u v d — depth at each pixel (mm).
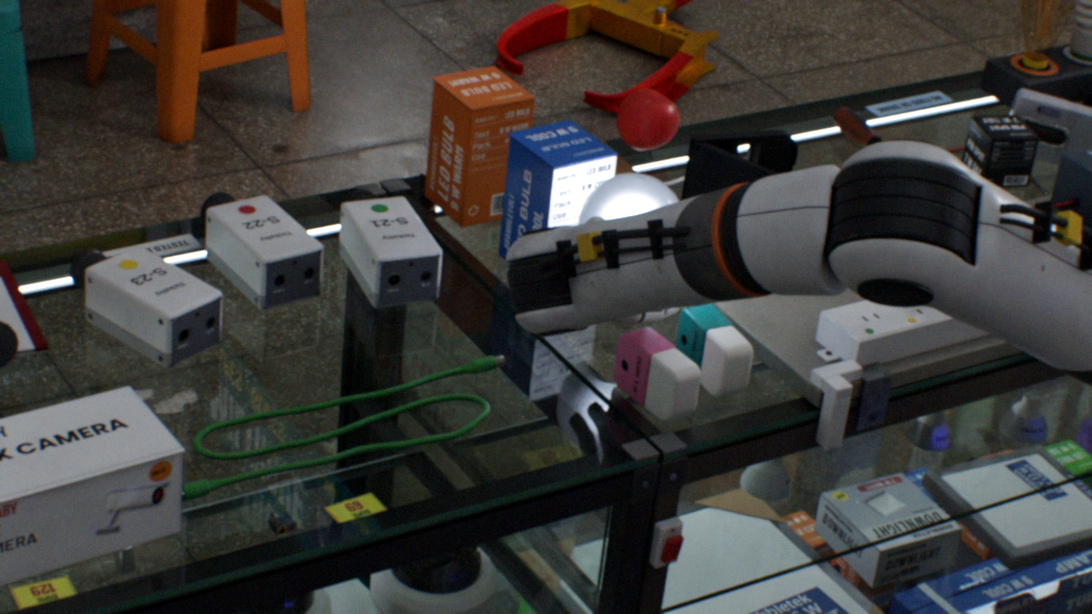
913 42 5017
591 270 1527
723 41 4912
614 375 1832
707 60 4812
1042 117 2260
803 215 1387
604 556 1811
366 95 4485
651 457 1750
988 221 1370
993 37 5091
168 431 1580
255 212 1924
